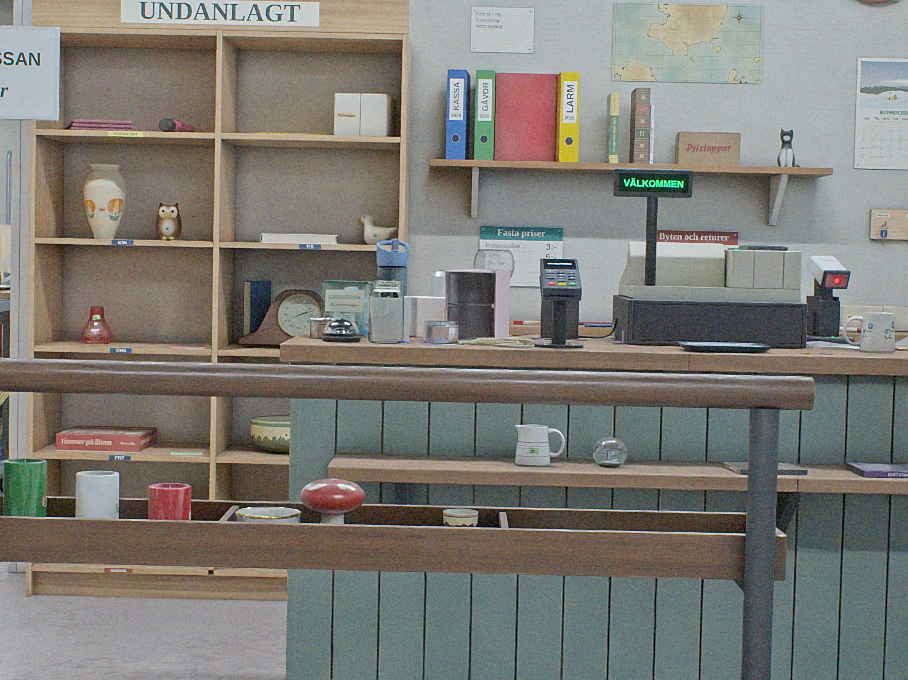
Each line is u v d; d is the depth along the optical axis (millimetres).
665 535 2259
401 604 3731
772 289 3941
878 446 3704
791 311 3923
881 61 5743
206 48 5716
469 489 3717
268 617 5236
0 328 11282
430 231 5790
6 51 2205
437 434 3711
